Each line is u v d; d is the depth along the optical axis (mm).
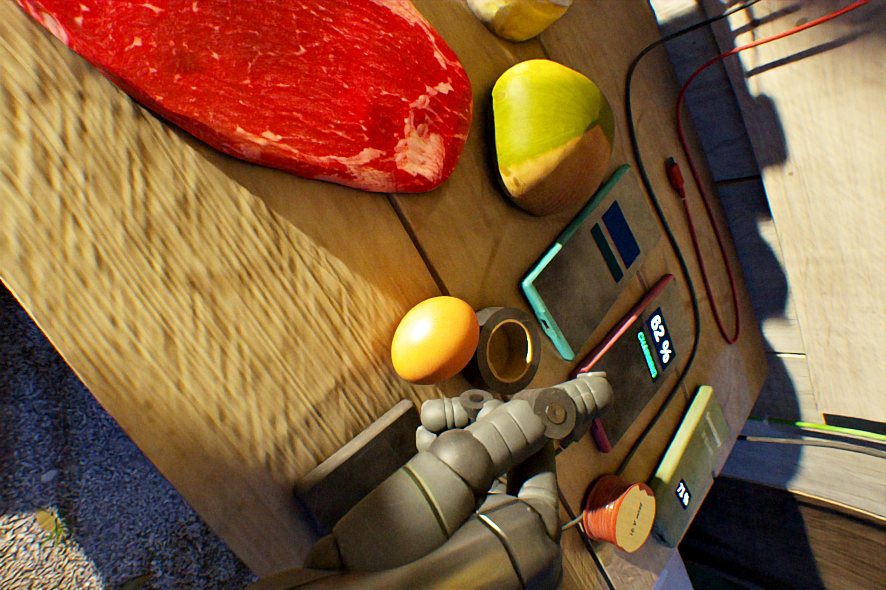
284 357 257
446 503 137
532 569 136
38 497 880
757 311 589
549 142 304
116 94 213
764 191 501
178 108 215
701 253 503
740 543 871
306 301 264
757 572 885
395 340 275
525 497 154
